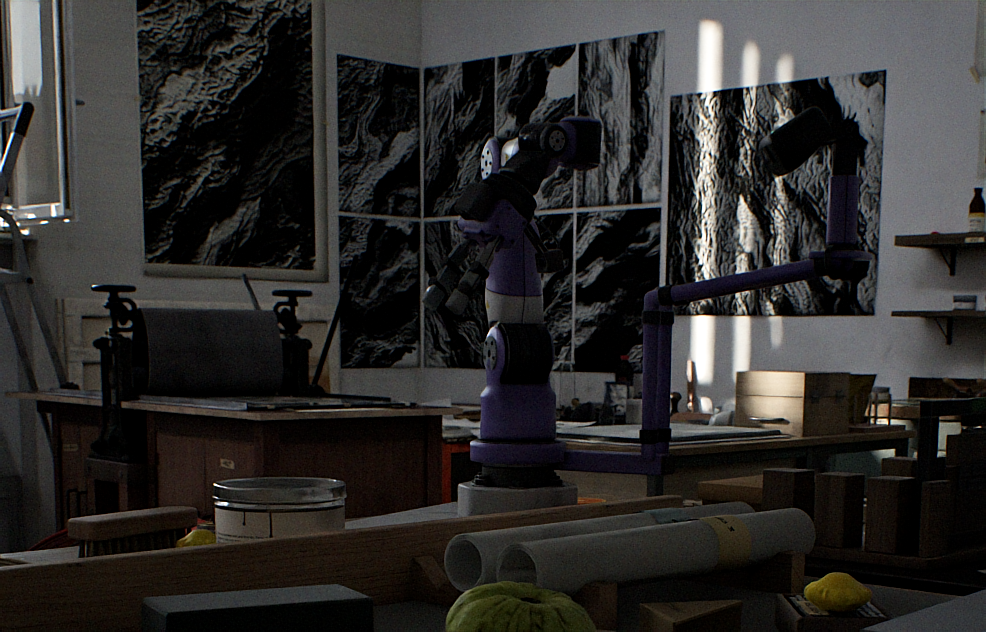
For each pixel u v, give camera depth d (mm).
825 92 6517
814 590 1251
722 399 7053
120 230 6975
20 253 6096
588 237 7484
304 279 7730
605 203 7385
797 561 1507
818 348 6679
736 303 6932
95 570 1213
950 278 6225
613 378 7477
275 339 5666
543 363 1918
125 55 6892
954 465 1734
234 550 1306
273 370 5670
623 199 7305
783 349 6801
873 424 4566
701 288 1816
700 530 1437
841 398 4323
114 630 1232
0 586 1157
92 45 6772
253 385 5638
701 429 4160
